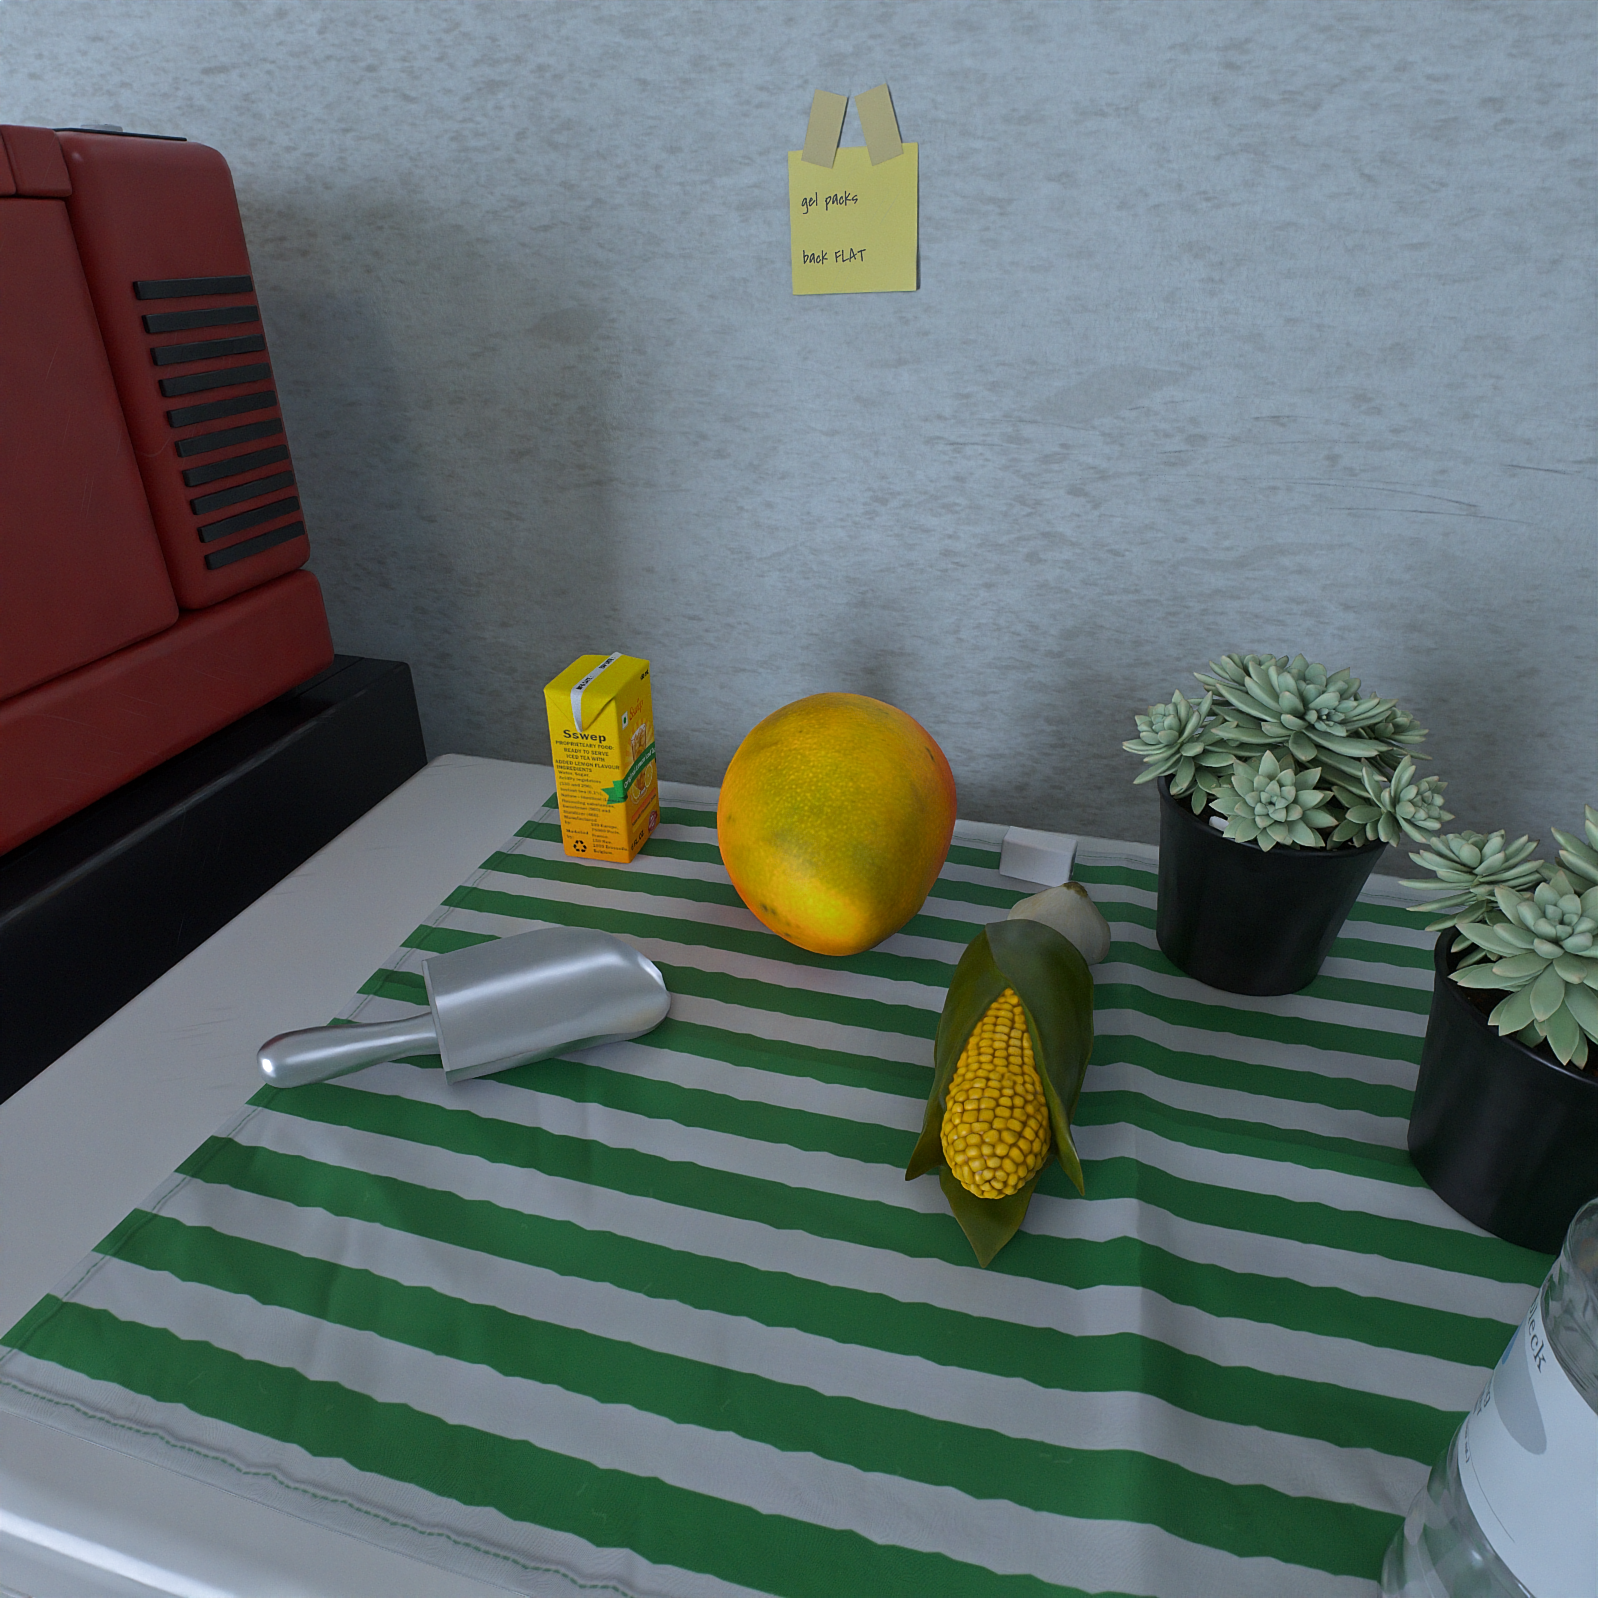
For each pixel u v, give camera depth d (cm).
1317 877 44.3
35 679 51.0
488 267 67.6
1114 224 57.8
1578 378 55.7
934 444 65.9
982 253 60.2
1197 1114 42.4
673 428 69.6
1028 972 40.6
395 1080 43.9
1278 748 45.9
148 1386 32.1
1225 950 47.9
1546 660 62.8
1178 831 47.3
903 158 58.8
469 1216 37.9
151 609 57.2
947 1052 38.9
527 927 53.5
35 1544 28.8
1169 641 68.0
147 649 57.6
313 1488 29.5
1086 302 60.0
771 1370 32.8
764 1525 28.8
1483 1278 35.7
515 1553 28.1
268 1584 27.5
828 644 74.1
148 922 57.3
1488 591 61.8
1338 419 59.6
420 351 71.4
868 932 46.2
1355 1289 35.4
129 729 56.8
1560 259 53.5
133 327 53.8
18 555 49.3
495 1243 36.9
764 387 66.8
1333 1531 28.7
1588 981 30.7
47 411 49.7
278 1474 29.8
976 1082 36.8
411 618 81.9
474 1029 45.7
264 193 68.9
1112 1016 47.3
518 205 65.3
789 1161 40.3
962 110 57.1
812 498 69.5
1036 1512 29.2
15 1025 50.1
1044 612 69.2
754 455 69.1
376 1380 32.4
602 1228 37.5
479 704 84.2
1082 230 58.4
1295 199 55.2
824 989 49.4
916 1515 29.1
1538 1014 30.6
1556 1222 35.5
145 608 56.8
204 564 60.4
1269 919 46.0
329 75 64.4
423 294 69.5
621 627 77.6
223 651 62.7
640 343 67.5
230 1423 31.1
